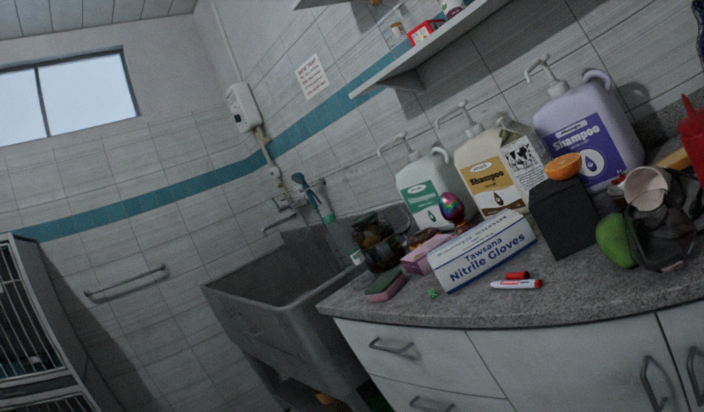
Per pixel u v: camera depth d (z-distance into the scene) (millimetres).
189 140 2173
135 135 1983
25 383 550
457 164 989
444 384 611
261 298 1815
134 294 1475
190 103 2317
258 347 1193
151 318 1446
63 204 1514
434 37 971
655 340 328
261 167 2194
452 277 652
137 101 2148
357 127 1525
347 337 842
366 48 1436
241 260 1933
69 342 926
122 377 1129
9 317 931
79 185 1628
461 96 1171
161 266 1612
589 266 481
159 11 2422
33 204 1402
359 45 1460
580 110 747
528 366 470
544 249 627
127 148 1913
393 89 1365
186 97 2322
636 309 338
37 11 1724
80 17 1997
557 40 947
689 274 311
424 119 1282
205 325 1584
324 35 1600
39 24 1816
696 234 368
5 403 418
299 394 1355
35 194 1438
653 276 358
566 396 414
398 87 1201
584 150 741
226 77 2381
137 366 1222
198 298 1661
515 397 487
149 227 1744
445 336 596
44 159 1570
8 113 1608
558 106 785
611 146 703
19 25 1711
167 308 1531
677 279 319
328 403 1211
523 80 1024
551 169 619
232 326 1393
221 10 2308
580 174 746
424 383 655
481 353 538
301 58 1736
